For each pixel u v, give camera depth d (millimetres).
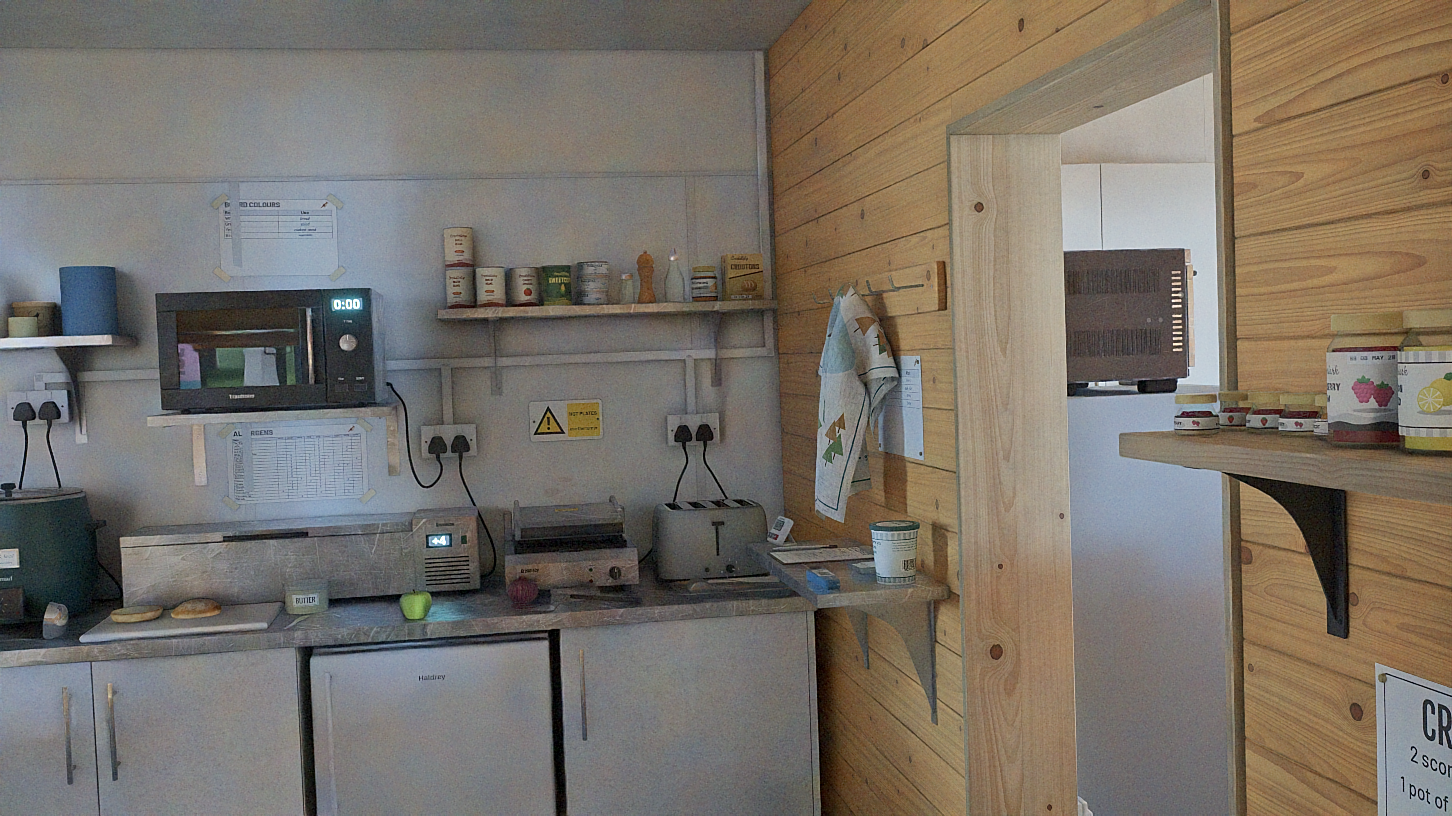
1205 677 2633
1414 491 947
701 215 3795
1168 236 3678
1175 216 3680
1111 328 2615
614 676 3218
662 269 3781
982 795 2380
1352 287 1278
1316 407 1342
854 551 2895
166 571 3316
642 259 3679
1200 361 3708
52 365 3511
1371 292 1251
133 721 3031
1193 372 3705
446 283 3601
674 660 3242
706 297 3692
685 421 3766
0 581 3157
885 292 2627
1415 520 1205
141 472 3558
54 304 3435
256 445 3606
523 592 3259
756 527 3497
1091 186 3635
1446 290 1153
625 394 3775
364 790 3138
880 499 2888
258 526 3421
